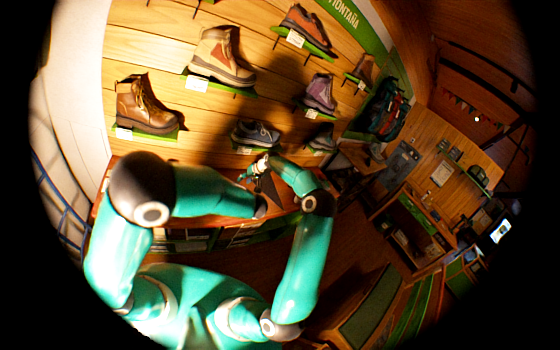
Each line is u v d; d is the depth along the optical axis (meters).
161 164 0.130
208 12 0.457
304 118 0.988
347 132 1.376
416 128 2.153
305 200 0.321
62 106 0.212
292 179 0.404
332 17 0.668
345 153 1.382
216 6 0.442
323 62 0.808
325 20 0.664
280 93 0.799
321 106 0.836
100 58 0.295
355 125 1.380
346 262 1.231
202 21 0.451
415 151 2.021
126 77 0.369
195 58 0.446
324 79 0.745
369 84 0.927
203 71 0.472
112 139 0.455
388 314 0.363
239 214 0.245
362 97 1.176
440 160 1.671
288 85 0.793
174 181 0.138
